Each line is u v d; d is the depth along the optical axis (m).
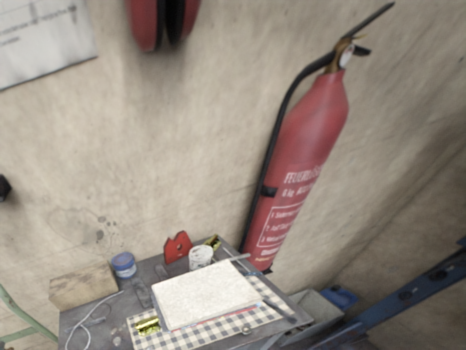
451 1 0.359
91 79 0.314
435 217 0.754
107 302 0.540
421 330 0.900
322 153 0.392
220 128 0.416
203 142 0.428
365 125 0.498
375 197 0.725
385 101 0.466
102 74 0.313
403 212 0.830
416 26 0.373
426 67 0.433
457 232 0.717
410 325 0.931
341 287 1.180
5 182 0.347
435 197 0.738
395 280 0.929
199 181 0.494
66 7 0.258
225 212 0.591
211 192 0.527
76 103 0.330
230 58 0.338
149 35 0.265
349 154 0.552
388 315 0.749
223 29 0.311
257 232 0.565
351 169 0.595
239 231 0.670
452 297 0.779
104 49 0.294
